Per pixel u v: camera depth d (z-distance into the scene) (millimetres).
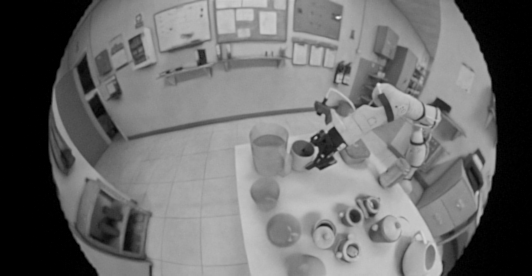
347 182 332
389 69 1767
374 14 1051
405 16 938
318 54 1470
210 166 1175
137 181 851
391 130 1807
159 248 444
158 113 1368
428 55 1744
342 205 274
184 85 1288
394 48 1334
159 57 929
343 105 1965
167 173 1028
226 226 728
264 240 214
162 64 1000
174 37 858
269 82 1632
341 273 134
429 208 423
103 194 306
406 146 1083
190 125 1695
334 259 165
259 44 1249
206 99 1523
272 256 184
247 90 1625
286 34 1212
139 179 879
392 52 1393
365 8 981
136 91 1022
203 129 1690
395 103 178
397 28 1197
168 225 623
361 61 1683
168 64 1035
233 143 1472
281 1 913
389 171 273
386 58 1704
